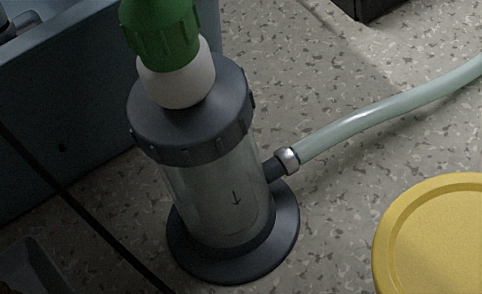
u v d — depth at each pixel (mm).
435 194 319
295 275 381
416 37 502
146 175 423
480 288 289
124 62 381
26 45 315
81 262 381
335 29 507
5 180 369
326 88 470
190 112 305
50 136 375
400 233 306
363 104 461
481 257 298
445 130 448
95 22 347
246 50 493
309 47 495
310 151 400
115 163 428
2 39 395
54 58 342
